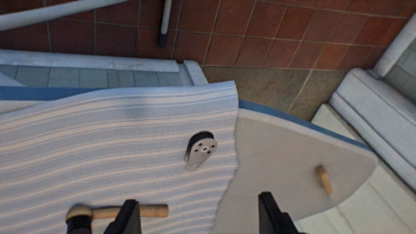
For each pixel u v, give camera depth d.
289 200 0.493
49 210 0.330
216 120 0.305
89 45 1.138
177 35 1.211
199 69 1.276
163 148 0.315
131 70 1.175
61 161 0.286
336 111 1.753
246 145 0.355
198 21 1.196
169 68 1.231
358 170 0.487
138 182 0.343
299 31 1.376
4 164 0.269
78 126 0.262
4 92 0.240
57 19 1.044
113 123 0.269
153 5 1.103
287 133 0.362
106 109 0.257
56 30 1.068
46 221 0.342
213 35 1.259
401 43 1.559
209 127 0.311
